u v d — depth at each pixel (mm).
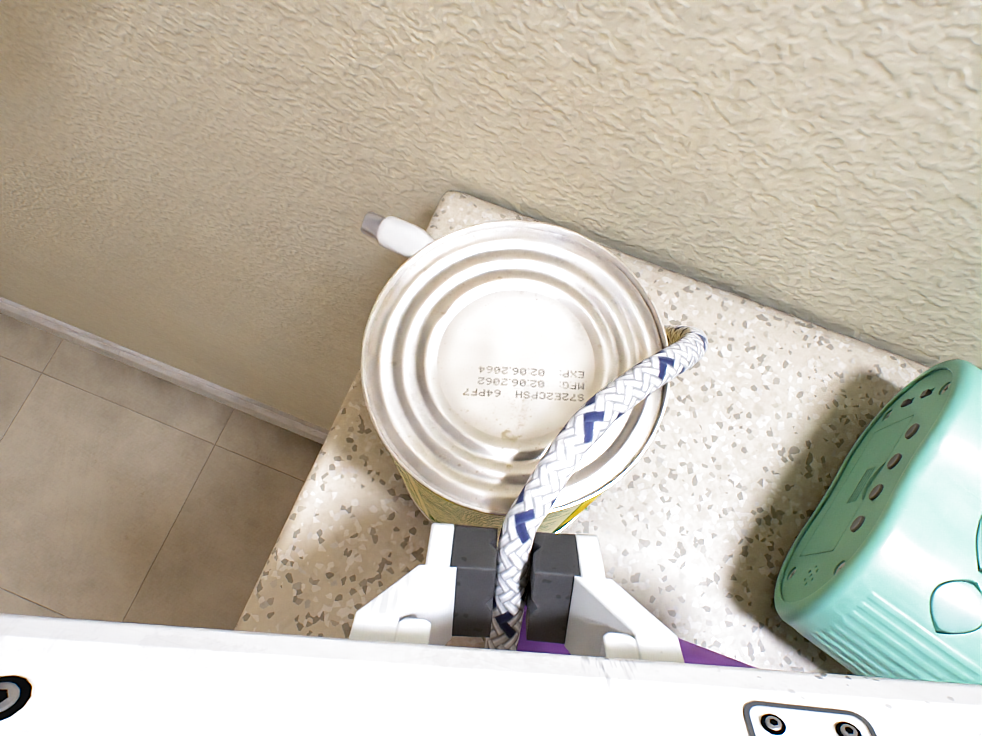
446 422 186
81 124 425
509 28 229
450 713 111
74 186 532
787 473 287
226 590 1138
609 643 137
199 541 1157
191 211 486
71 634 119
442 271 198
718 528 280
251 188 415
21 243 766
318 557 272
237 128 357
